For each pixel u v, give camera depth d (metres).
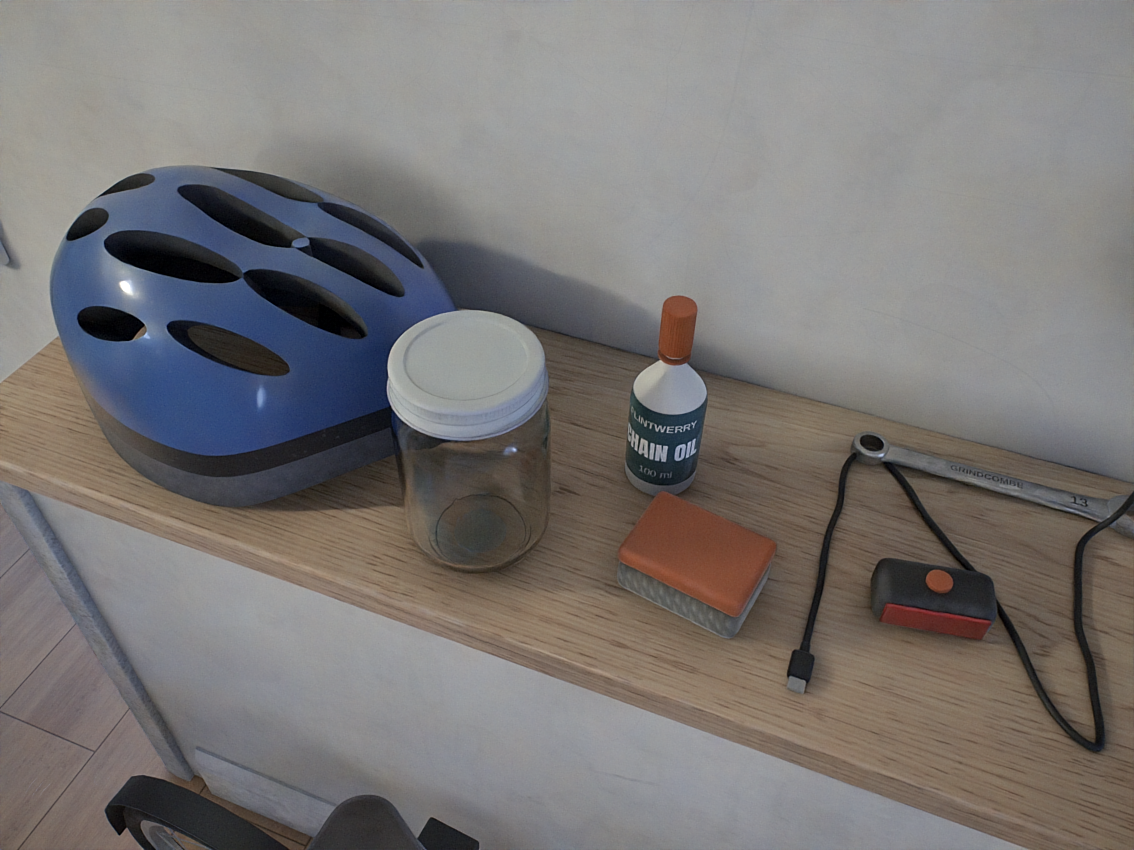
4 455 0.571
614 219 0.583
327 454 0.522
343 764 1.396
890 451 0.577
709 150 0.530
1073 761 0.447
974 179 0.487
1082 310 0.512
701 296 0.598
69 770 1.711
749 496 0.559
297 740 1.399
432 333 0.456
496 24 0.526
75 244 0.529
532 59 0.532
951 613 0.480
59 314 0.546
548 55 0.527
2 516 2.116
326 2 0.557
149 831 1.376
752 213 0.546
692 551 0.487
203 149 0.672
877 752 0.448
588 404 0.611
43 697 1.810
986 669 0.480
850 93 0.481
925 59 0.457
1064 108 0.449
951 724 0.459
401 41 0.556
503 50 0.535
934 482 0.569
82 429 0.588
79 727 1.768
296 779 1.519
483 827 1.357
